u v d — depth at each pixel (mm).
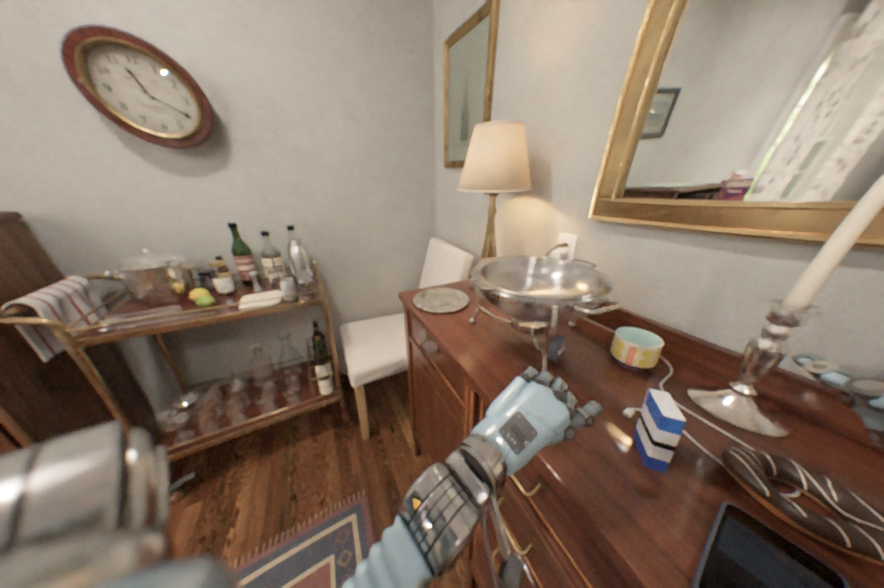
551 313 574
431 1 1458
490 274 816
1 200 1178
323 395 1463
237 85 1274
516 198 1148
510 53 1063
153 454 162
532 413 373
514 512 641
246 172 1378
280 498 1315
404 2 1415
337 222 1617
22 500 132
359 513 1239
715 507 431
